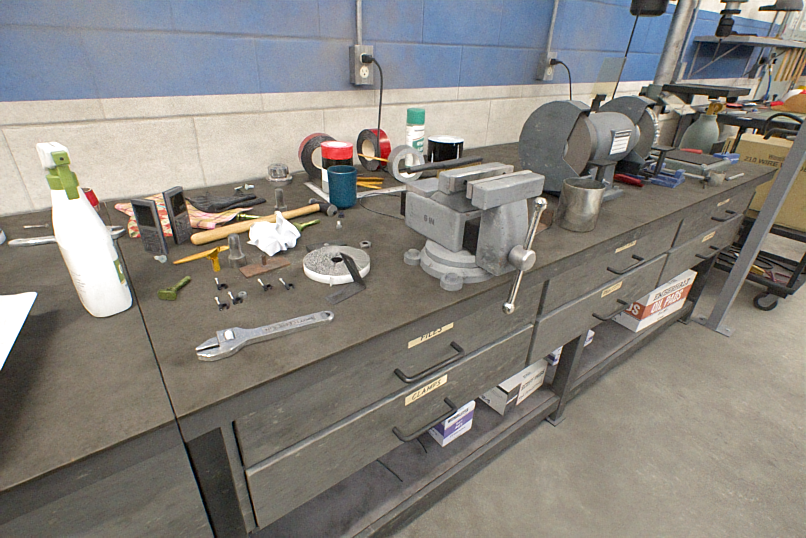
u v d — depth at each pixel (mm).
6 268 777
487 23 1633
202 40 1098
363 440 790
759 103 3261
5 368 550
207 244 897
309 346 613
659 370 1817
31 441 455
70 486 451
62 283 738
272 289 747
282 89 1271
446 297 746
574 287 1076
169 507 577
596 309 1231
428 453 1255
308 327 646
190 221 965
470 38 1614
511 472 1353
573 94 2147
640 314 1797
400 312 699
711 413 1609
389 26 1395
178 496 578
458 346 822
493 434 1325
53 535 490
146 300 702
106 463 465
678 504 1279
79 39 956
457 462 1232
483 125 1849
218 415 531
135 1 987
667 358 1890
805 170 2016
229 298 717
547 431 1504
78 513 498
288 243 875
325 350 606
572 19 1913
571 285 1060
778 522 1241
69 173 556
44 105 967
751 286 2515
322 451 729
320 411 683
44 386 525
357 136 1492
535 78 1926
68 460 437
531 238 699
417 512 1226
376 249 907
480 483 1315
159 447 498
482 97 1777
